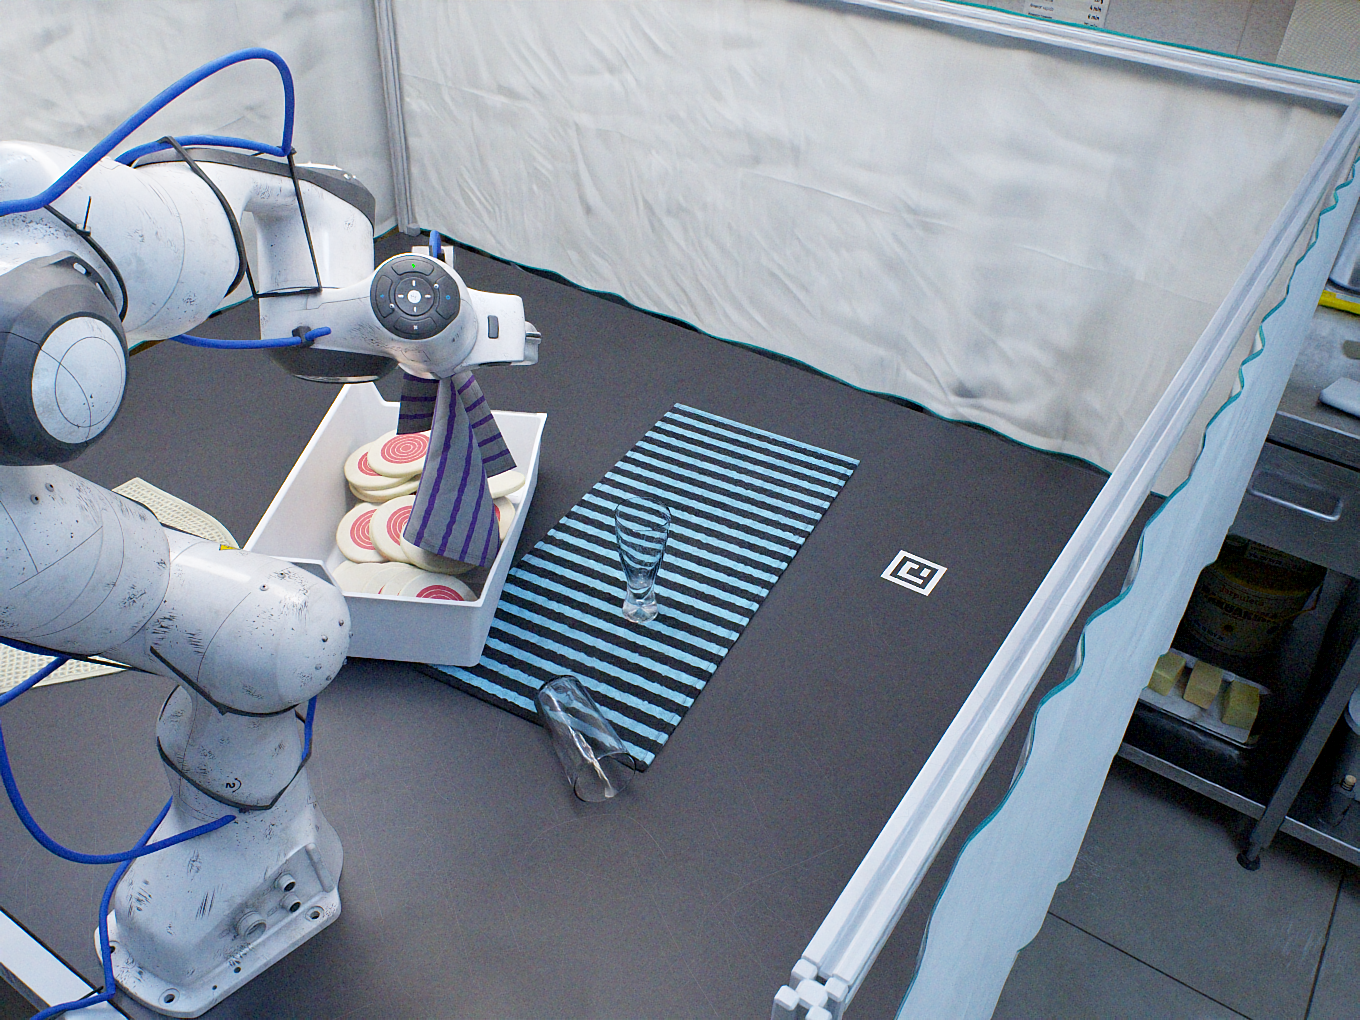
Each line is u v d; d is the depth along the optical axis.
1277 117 1.367
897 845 0.469
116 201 0.702
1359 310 1.845
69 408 0.612
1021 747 1.290
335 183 0.980
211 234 0.788
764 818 1.200
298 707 1.292
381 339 0.963
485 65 1.988
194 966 1.009
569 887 1.126
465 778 1.224
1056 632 0.567
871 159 1.679
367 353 0.989
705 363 1.918
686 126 1.828
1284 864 2.082
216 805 0.985
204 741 0.930
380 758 1.240
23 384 0.589
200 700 0.900
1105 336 1.624
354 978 1.042
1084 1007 1.850
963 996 0.703
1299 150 1.371
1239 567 2.202
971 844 0.477
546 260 2.145
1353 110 1.222
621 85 1.862
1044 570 1.534
